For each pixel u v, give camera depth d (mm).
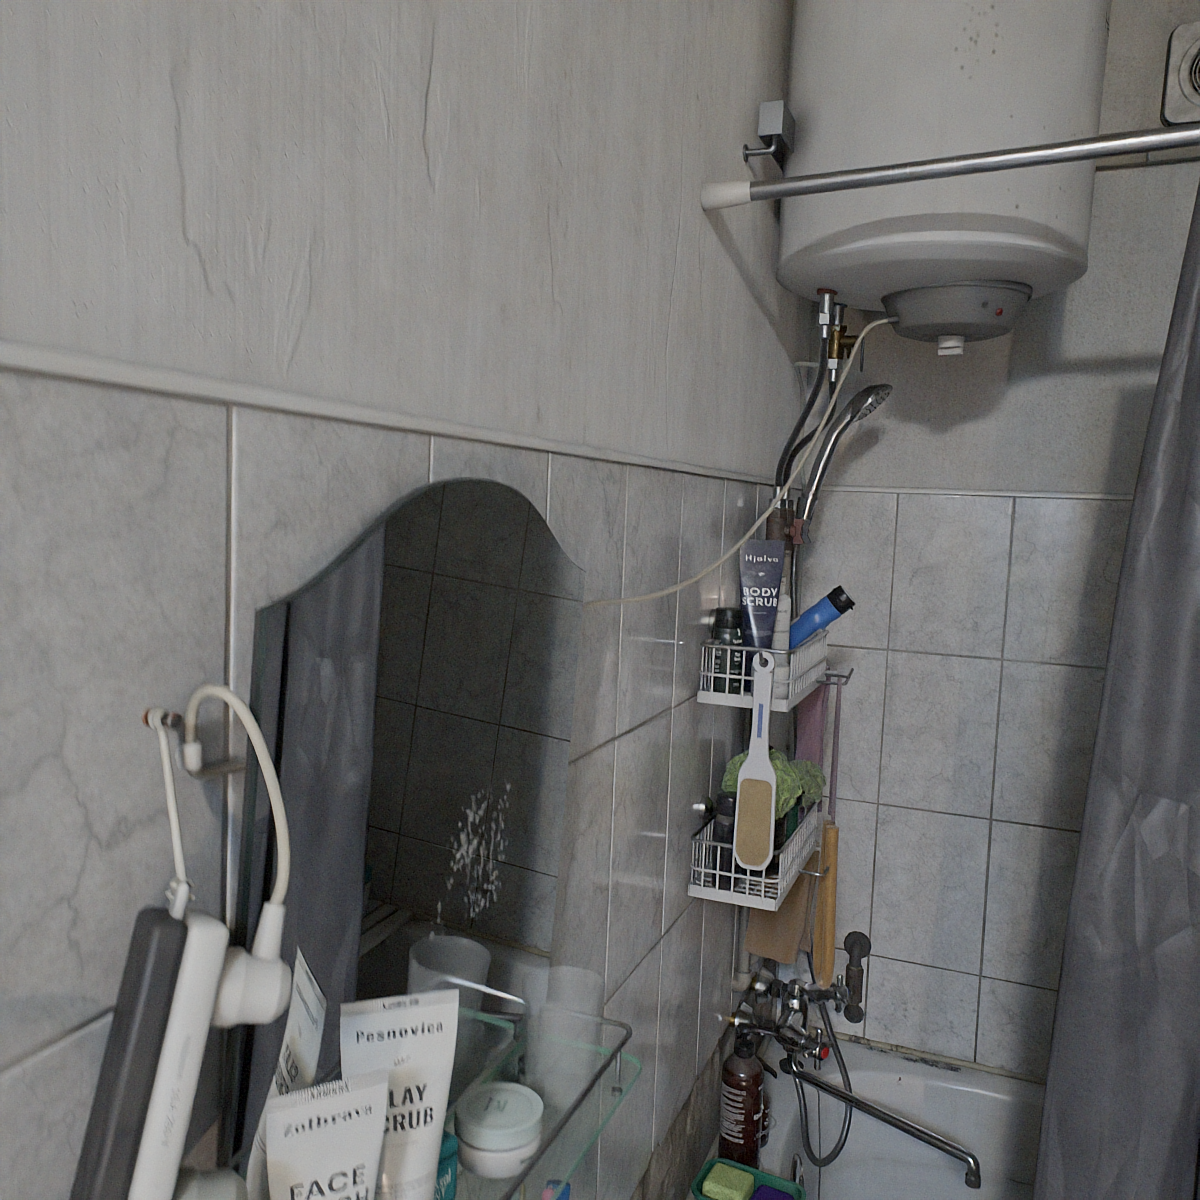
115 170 502
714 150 1393
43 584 468
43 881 480
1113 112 1868
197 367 558
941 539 2006
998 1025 2030
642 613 1225
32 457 459
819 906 1612
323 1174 584
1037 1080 2004
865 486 2052
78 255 486
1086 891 1254
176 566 541
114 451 499
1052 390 1930
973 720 2007
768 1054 2057
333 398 668
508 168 864
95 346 497
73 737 489
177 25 532
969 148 1381
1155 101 1844
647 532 1221
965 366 1980
